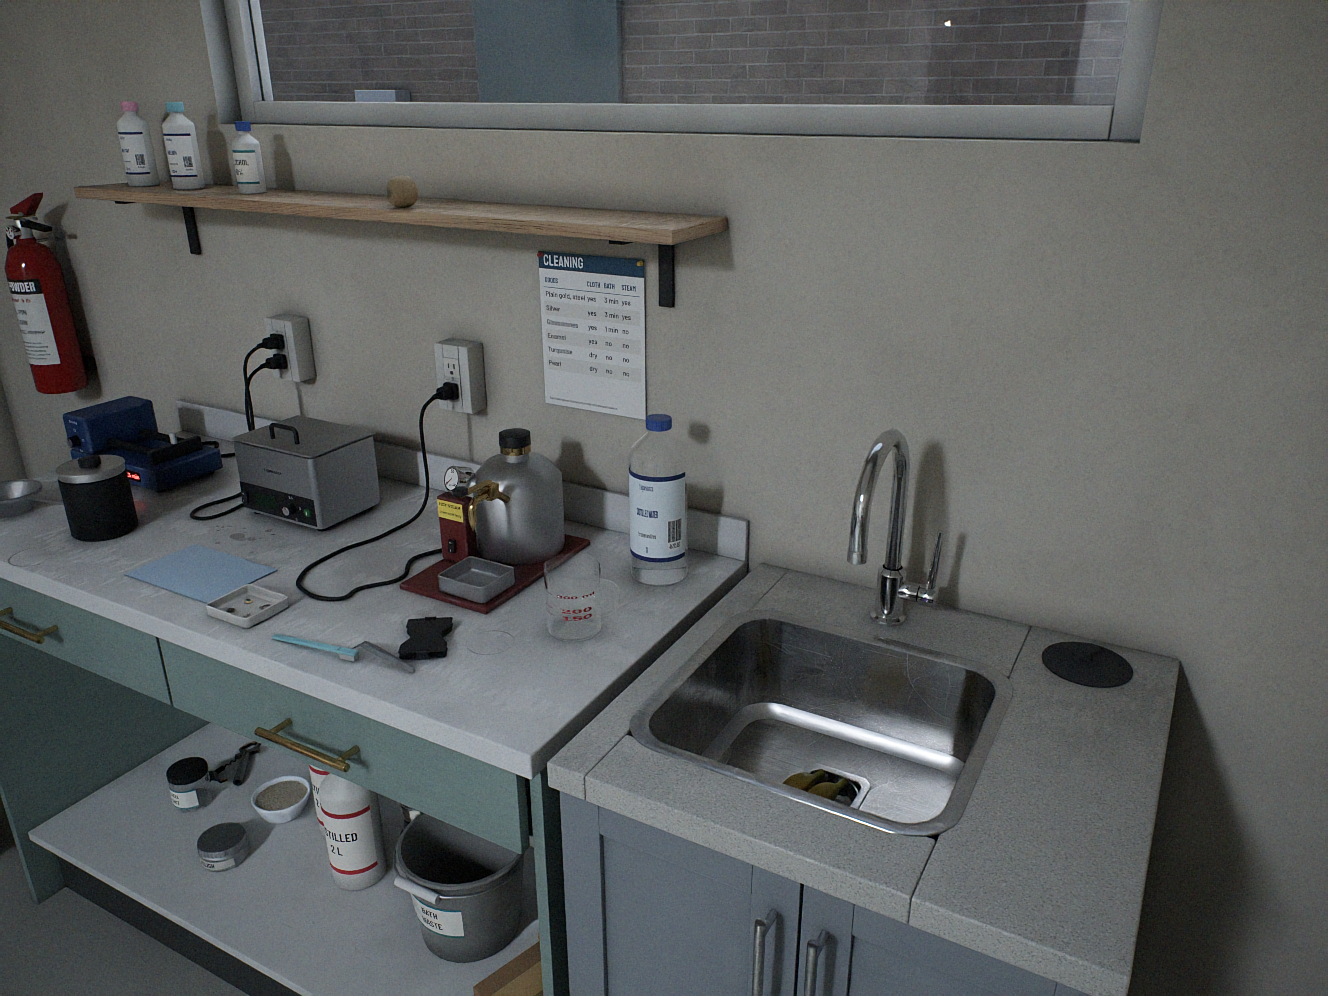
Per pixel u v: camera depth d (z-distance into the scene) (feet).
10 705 6.600
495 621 4.751
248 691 4.680
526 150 5.202
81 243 7.328
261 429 5.916
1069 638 4.589
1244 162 3.703
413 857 5.960
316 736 4.527
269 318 6.394
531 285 5.474
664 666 4.377
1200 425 4.071
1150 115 3.798
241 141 5.713
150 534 5.692
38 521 5.868
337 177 5.902
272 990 6.148
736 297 4.894
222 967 6.384
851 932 3.385
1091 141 4.024
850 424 4.822
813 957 3.314
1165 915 4.874
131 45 6.380
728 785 3.630
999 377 4.400
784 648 4.799
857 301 4.601
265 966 5.809
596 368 5.429
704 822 3.459
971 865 3.255
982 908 3.086
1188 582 4.299
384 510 6.004
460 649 4.515
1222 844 4.614
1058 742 3.863
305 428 5.931
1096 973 2.889
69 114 6.906
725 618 4.770
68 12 6.565
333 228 6.054
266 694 4.613
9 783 6.693
